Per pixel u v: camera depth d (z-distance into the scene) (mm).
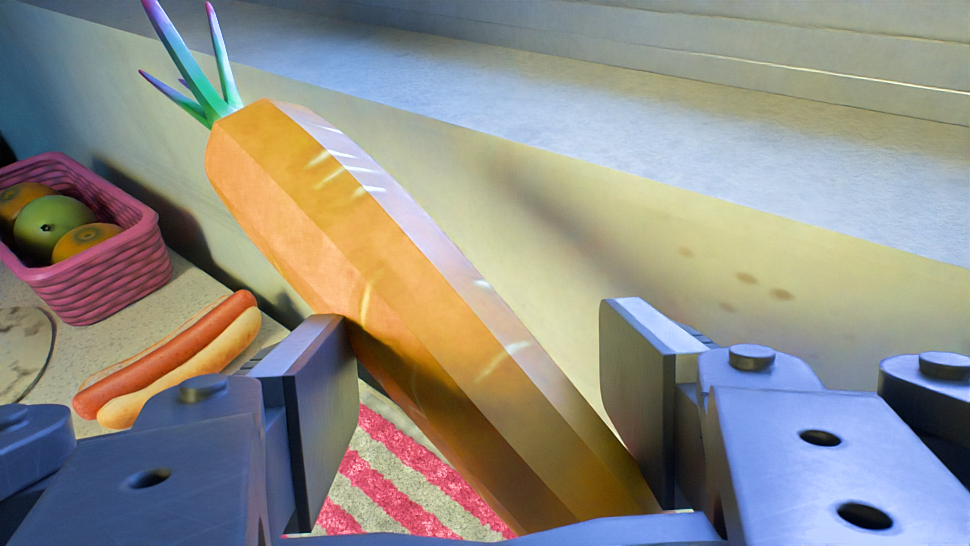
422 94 263
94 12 462
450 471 332
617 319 98
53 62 556
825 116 213
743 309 191
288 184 110
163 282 498
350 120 282
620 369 98
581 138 215
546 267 244
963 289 145
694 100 234
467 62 293
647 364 82
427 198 274
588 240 220
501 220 247
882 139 196
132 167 569
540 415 88
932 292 150
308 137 117
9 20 579
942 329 153
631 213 200
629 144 208
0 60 695
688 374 75
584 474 84
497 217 248
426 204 277
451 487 324
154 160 512
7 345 453
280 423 72
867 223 160
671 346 78
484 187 243
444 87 268
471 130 230
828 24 212
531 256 247
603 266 222
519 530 87
